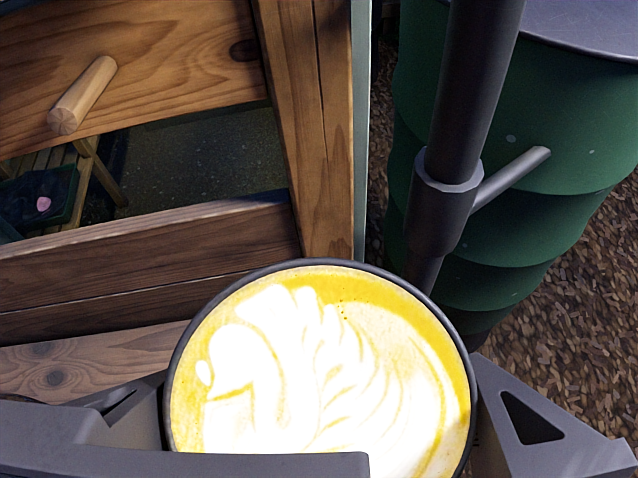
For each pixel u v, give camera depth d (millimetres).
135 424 90
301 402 101
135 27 184
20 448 67
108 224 323
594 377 1135
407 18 461
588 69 328
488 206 535
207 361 102
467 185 304
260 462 64
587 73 332
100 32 182
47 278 351
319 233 356
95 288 380
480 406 102
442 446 100
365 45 287
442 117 262
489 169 479
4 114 205
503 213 534
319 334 103
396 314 103
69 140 232
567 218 530
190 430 101
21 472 64
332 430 101
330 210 331
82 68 195
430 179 309
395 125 640
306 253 381
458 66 224
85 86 164
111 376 420
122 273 366
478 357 114
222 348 103
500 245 598
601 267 1346
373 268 103
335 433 101
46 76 193
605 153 415
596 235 1423
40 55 183
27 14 163
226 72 217
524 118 402
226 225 333
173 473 63
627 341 1184
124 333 449
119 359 431
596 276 1329
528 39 328
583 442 82
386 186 1631
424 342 102
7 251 316
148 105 224
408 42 480
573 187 459
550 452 82
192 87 220
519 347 1221
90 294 388
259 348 103
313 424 101
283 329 103
